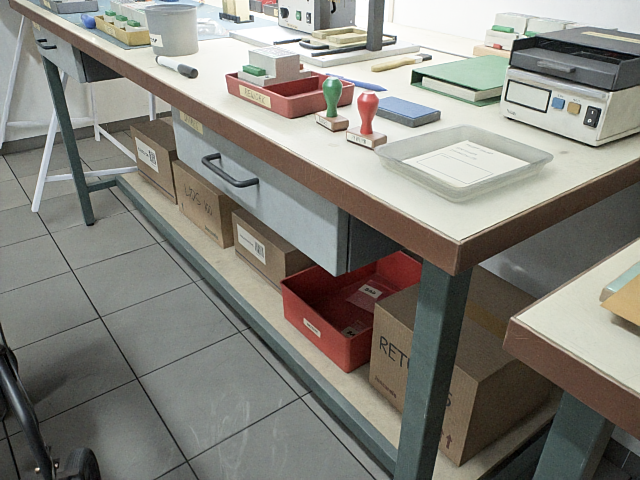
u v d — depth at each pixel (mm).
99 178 2677
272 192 752
